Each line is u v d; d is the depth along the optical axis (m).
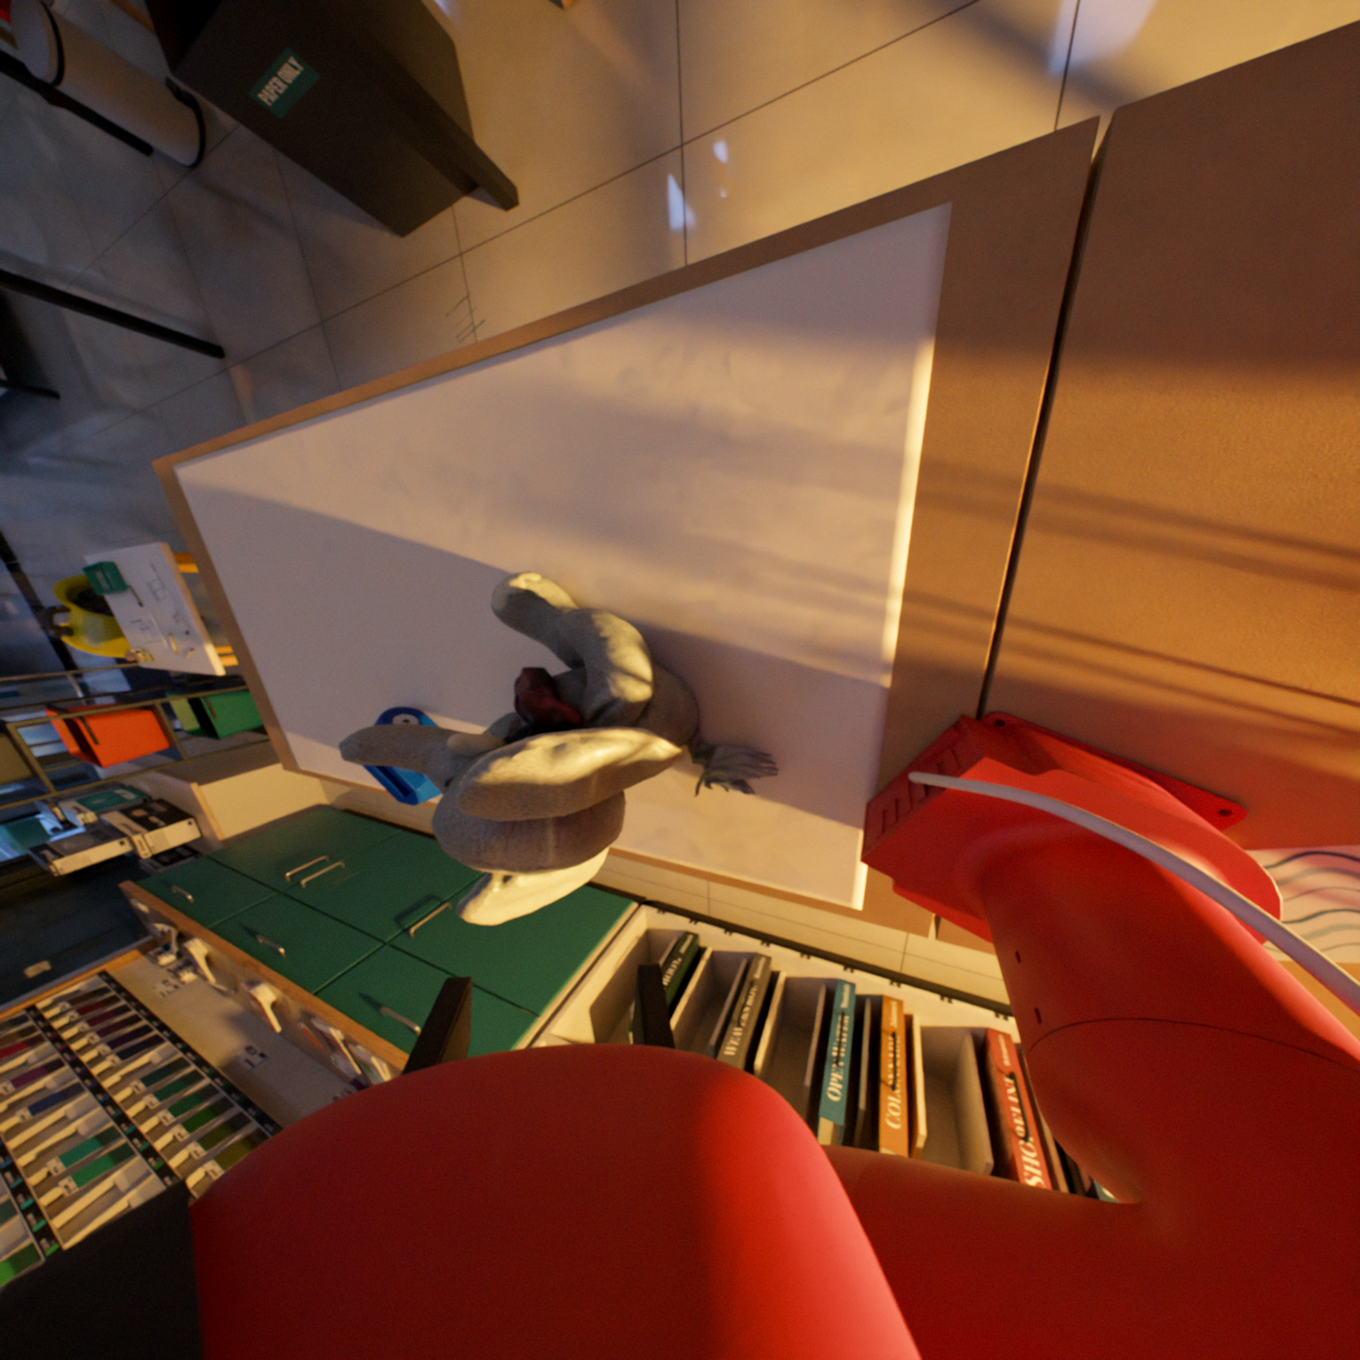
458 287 1.118
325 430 0.400
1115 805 0.184
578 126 0.895
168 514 2.107
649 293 0.255
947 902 0.231
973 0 0.643
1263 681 0.207
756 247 0.228
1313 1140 0.086
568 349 0.285
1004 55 0.649
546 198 0.964
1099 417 0.199
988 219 0.192
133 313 1.688
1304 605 0.193
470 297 1.114
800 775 0.324
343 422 0.388
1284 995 0.119
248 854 1.906
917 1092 1.018
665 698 0.290
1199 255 0.173
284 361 1.452
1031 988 0.143
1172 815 0.178
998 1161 0.946
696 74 0.794
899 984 1.206
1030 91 0.650
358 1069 1.142
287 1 0.689
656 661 0.340
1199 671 0.215
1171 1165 0.092
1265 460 0.183
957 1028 1.162
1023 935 0.161
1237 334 0.175
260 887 1.682
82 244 1.670
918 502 0.237
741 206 0.833
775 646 0.297
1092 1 0.603
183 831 2.089
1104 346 0.191
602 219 0.934
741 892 1.438
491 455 0.337
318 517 0.447
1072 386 0.199
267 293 1.382
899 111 0.710
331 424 0.395
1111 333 0.189
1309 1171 0.082
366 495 0.408
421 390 0.343
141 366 1.785
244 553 0.526
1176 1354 0.071
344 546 0.446
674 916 1.485
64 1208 1.030
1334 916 0.225
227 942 1.396
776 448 0.256
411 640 0.454
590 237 0.956
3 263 1.938
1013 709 0.253
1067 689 0.239
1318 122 0.153
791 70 0.744
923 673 0.266
